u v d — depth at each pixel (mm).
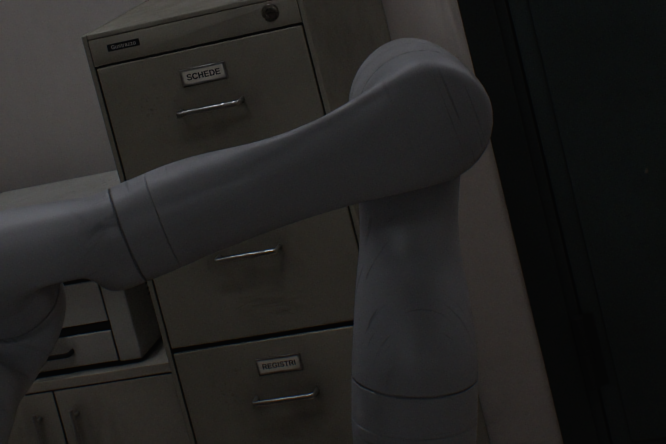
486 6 3959
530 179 4008
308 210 1212
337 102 3503
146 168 3580
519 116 3987
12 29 4307
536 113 3985
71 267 1202
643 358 4019
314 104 3453
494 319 4104
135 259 1212
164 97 3539
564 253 4027
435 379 1244
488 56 3980
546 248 4029
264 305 3565
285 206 1209
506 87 3982
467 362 1260
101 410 3831
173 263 1223
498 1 3957
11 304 1200
